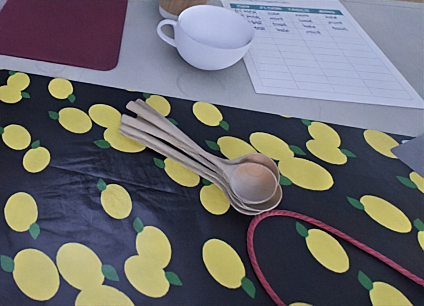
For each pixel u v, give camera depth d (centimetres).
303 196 33.5
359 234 30.7
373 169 35.4
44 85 45.5
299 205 32.8
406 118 40.3
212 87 44.7
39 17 57.1
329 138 38.3
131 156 37.2
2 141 39.0
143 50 50.6
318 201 33.1
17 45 51.7
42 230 31.6
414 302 26.9
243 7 58.1
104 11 58.0
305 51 49.4
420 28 52.9
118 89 44.7
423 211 32.1
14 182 35.3
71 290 28.0
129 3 60.2
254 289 27.8
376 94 43.0
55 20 56.4
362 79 45.0
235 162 32.8
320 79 45.2
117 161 36.8
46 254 30.1
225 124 40.1
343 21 54.5
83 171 36.0
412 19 54.7
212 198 33.5
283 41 51.2
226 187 33.1
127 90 44.5
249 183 31.3
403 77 45.1
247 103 42.6
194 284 28.1
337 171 35.3
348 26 53.5
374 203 32.8
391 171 35.2
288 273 28.6
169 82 45.6
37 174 35.9
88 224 31.9
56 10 58.6
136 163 36.6
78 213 32.7
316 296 27.3
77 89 44.8
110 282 28.4
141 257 29.7
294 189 34.0
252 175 31.6
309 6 57.9
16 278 28.8
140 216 32.4
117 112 41.8
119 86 45.3
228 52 41.2
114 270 29.0
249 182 31.3
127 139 38.9
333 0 59.1
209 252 29.9
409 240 30.3
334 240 30.4
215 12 48.2
